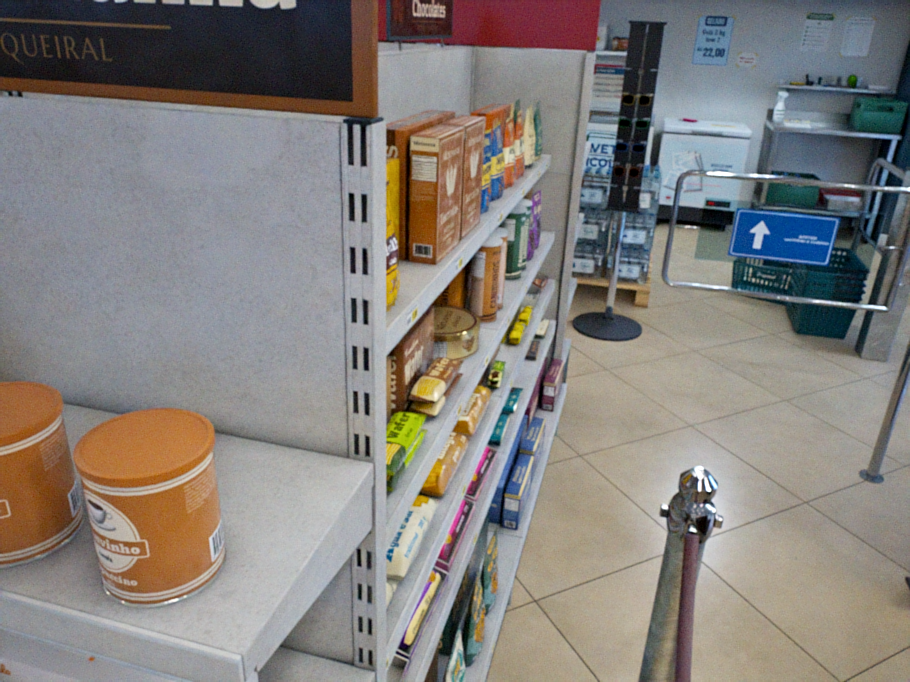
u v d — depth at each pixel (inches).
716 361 149.08
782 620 83.99
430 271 52.86
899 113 221.10
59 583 22.50
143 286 29.13
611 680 75.39
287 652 34.82
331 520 25.79
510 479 82.16
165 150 26.44
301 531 25.18
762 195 241.03
